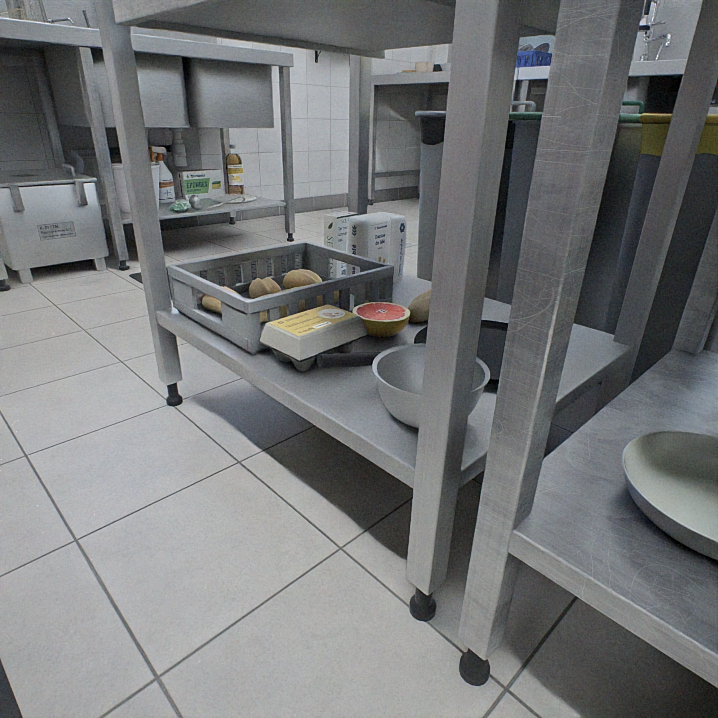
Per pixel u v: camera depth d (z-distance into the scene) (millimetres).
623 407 707
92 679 608
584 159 343
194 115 2271
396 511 878
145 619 681
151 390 1240
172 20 757
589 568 451
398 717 577
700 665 390
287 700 591
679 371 815
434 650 650
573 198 356
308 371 829
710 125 974
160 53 1968
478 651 578
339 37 881
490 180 443
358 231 1124
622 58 329
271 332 825
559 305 390
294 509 877
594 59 322
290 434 1083
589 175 351
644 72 2364
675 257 1098
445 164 446
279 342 812
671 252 1100
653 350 1193
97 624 673
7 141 2286
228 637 660
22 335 1522
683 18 2736
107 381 1276
